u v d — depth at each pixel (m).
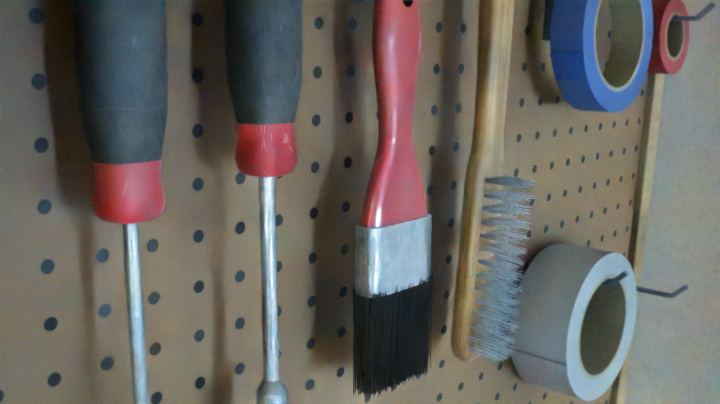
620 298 0.638
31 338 0.330
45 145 0.320
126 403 0.371
